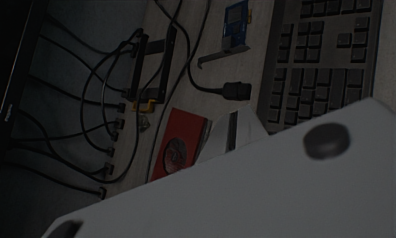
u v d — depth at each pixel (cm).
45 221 58.9
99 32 64.8
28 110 54.6
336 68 36.3
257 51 47.8
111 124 69.4
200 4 60.1
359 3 36.3
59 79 58.7
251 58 48.3
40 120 56.5
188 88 56.7
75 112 62.0
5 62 42.8
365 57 35.0
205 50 56.0
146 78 66.8
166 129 55.6
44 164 57.8
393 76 33.9
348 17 37.4
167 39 62.2
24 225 55.8
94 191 65.4
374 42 34.9
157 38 67.5
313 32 39.3
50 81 57.3
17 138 53.5
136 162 62.2
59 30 57.8
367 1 35.8
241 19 51.3
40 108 56.3
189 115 52.4
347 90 34.9
